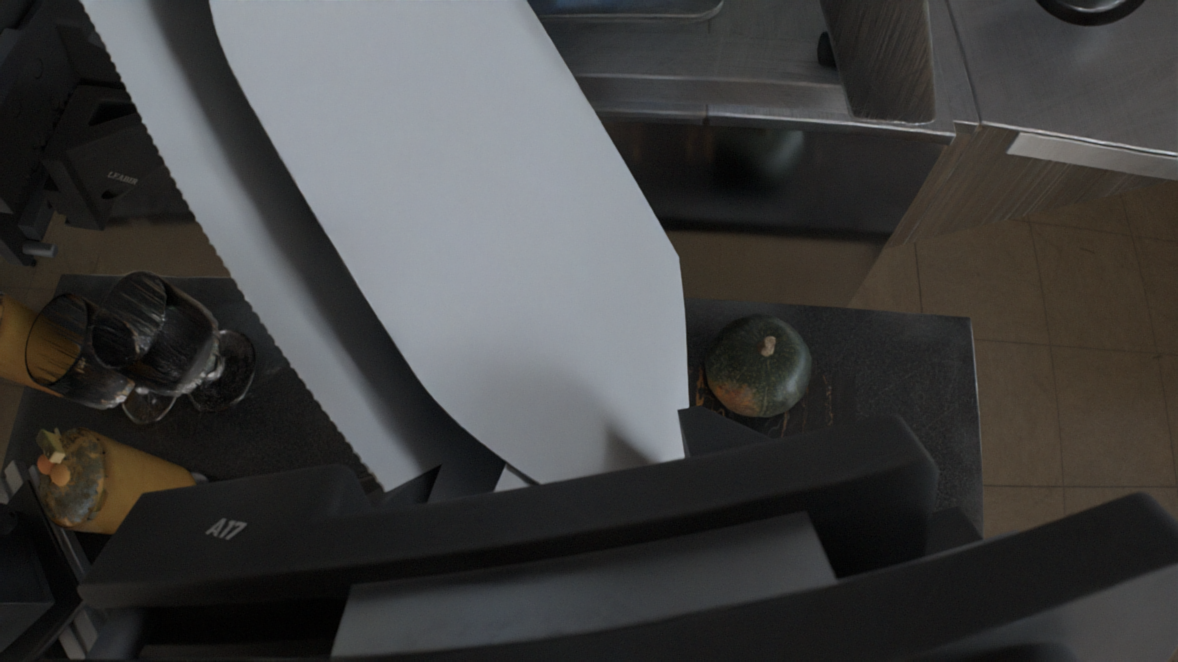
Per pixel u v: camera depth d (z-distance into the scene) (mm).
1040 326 1186
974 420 432
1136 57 359
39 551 421
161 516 63
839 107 328
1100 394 1120
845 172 373
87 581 55
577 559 52
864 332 465
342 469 66
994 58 366
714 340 436
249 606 60
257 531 58
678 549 50
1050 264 1229
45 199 180
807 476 51
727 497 51
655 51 333
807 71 319
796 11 364
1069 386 1135
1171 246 1208
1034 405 1133
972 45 371
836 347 463
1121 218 1247
